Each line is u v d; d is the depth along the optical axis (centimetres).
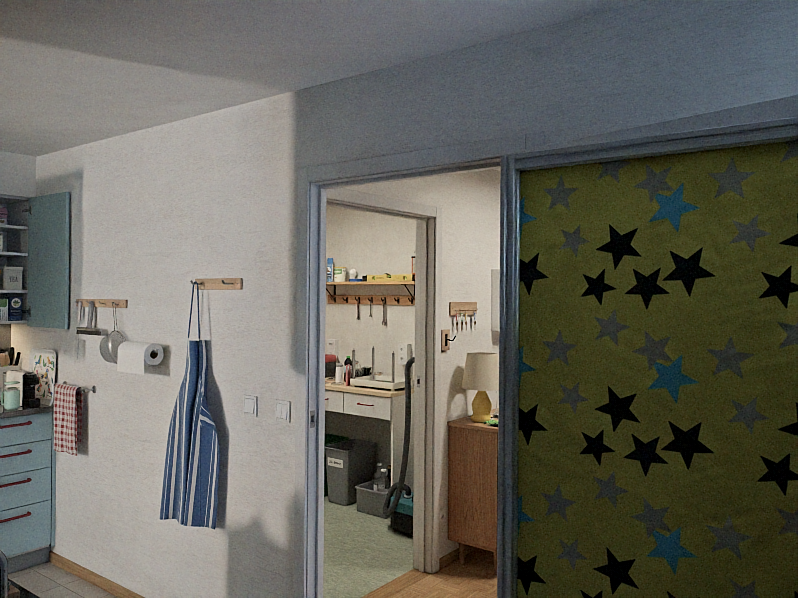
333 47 220.8
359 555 400.8
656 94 182.4
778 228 103.5
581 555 121.7
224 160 294.8
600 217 120.0
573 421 122.8
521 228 129.2
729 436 107.4
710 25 174.2
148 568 328.5
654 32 182.8
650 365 114.7
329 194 304.9
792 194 102.4
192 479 291.9
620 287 117.8
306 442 262.0
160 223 324.1
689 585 110.8
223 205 295.0
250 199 284.1
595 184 120.6
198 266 305.7
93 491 360.5
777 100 144.3
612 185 118.8
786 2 163.7
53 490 384.8
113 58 232.9
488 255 425.9
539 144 201.9
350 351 551.5
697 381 110.2
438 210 377.1
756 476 105.0
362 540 425.3
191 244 309.0
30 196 400.5
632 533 116.3
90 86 264.7
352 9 191.3
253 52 226.0
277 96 274.3
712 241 109.0
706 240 109.6
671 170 112.9
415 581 365.0
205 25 203.6
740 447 106.4
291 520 267.8
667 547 112.9
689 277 111.1
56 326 379.9
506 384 128.4
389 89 238.8
